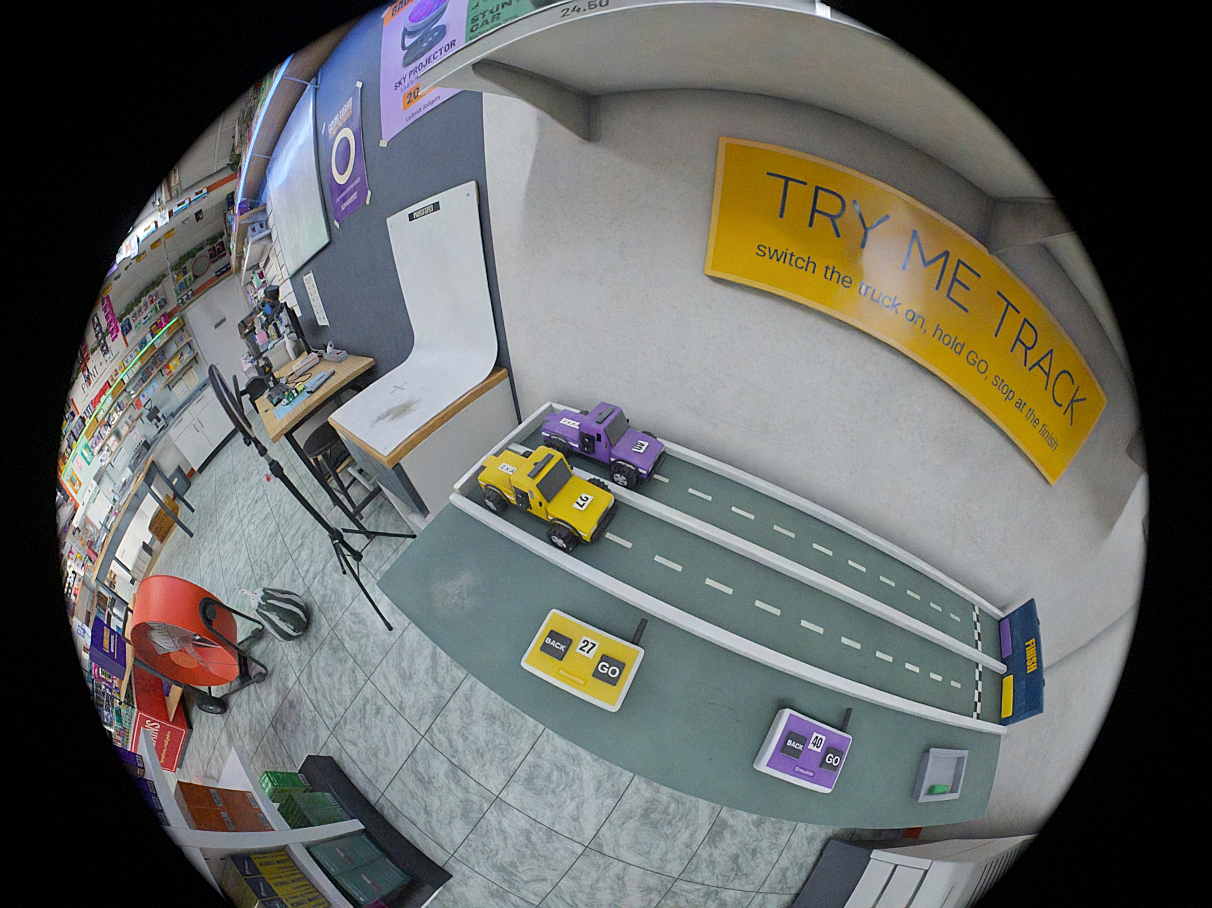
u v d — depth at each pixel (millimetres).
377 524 1320
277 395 816
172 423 1032
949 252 105
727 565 409
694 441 543
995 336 117
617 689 288
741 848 516
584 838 587
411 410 542
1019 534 201
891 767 189
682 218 278
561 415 537
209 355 1433
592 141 221
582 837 589
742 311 338
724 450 521
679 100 138
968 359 167
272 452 1766
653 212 286
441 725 802
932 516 337
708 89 111
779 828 541
